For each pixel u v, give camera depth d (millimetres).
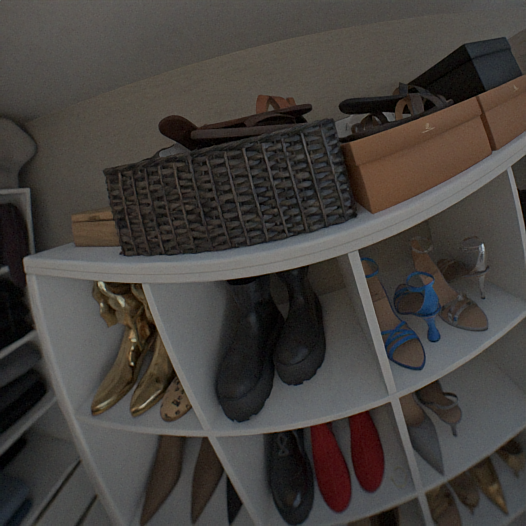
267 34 751
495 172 279
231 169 301
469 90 407
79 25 382
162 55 656
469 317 238
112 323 259
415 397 230
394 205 287
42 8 280
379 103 432
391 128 344
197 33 620
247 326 301
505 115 337
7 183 415
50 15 308
